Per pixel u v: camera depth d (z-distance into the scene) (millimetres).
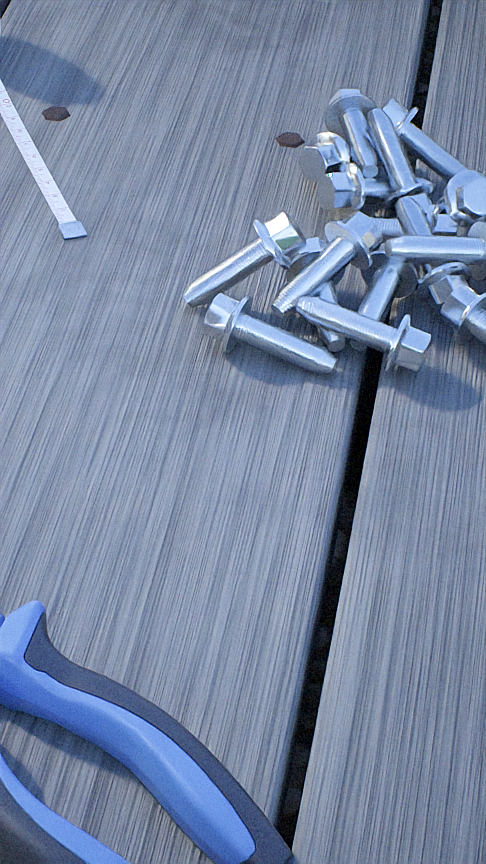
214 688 544
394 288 670
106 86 798
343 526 1432
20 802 489
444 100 793
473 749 528
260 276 695
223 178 744
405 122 723
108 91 795
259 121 777
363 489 609
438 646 557
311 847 502
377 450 623
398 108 728
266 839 486
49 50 821
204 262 701
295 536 592
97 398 642
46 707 523
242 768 522
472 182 677
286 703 540
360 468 942
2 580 577
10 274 695
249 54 820
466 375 653
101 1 856
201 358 658
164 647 556
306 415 636
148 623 564
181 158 755
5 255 704
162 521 597
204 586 575
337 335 654
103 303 682
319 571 581
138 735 507
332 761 524
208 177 745
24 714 537
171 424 632
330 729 533
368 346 649
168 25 839
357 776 520
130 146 762
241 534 592
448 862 498
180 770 498
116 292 687
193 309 680
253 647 557
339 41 830
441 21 848
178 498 605
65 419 633
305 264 673
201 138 767
